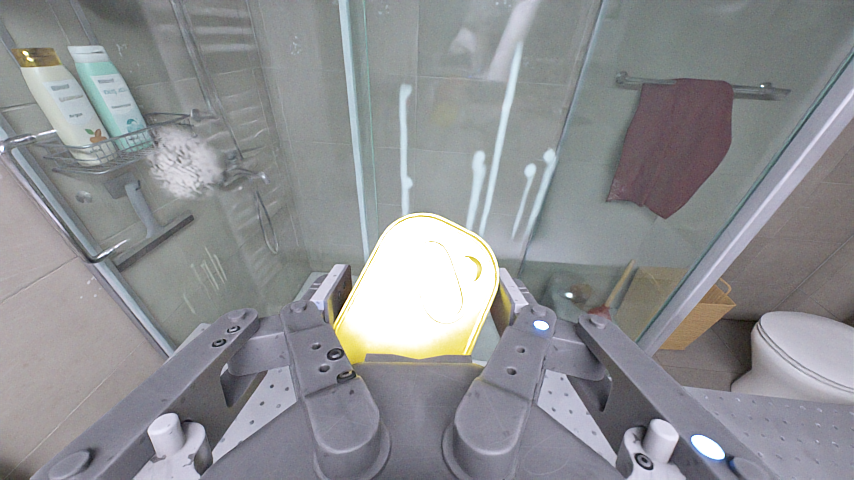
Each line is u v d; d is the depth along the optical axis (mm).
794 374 1035
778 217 1333
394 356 83
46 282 578
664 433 60
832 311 1395
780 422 425
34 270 558
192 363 76
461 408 57
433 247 132
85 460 50
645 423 69
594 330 94
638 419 71
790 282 1535
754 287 1576
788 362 1050
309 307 103
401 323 124
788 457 387
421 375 75
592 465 55
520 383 66
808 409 442
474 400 58
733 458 54
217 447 371
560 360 100
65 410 626
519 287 132
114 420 59
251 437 59
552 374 476
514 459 53
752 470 52
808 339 1085
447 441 58
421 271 129
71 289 620
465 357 84
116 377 729
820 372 980
